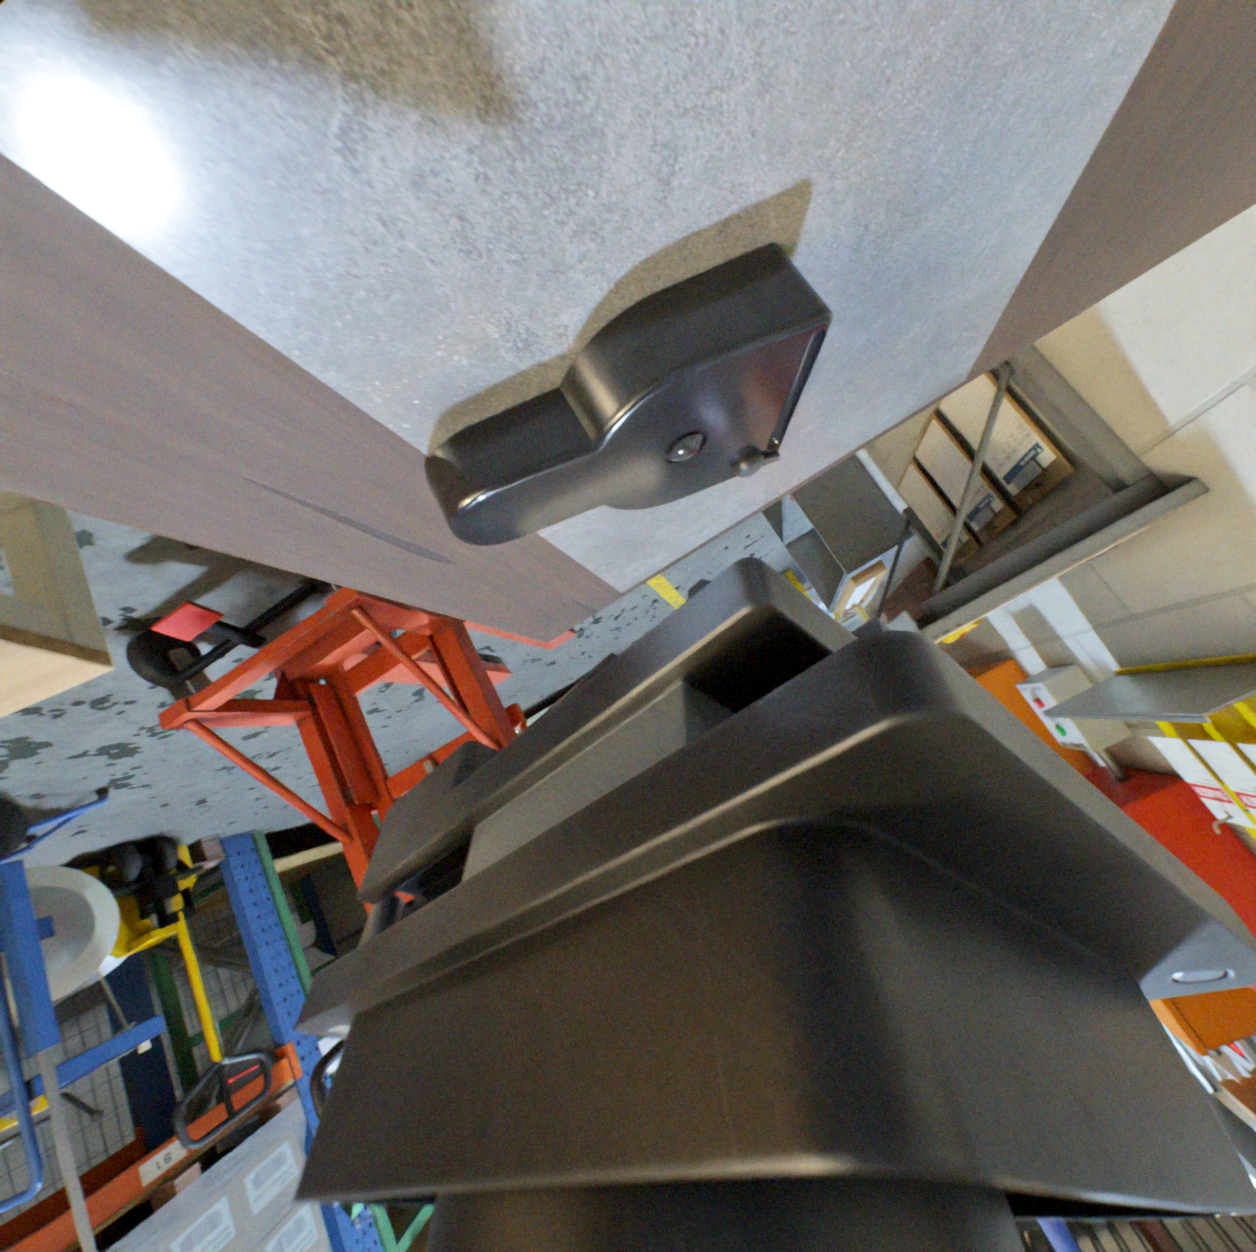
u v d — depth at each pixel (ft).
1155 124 0.725
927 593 5.158
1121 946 0.184
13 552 1.464
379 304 0.428
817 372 0.844
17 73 0.258
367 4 0.293
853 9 0.412
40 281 0.330
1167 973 0.200
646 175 0.442
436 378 0.515
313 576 0.694
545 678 11.459
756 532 9.693
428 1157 0.166
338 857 15.509
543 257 0.460
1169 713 2.241
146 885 7.964
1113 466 2.319
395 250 0.400
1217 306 1.745
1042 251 0.865
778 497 1.264
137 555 3.661
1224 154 0.881
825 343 0.783
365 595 3.922
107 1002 10.482
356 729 5.436
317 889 15.551
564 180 0.414
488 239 0.425
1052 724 3.889
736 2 0.372
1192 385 1.945
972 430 3.068
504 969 0.184
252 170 0.326
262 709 4.711
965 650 5.384
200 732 4.239
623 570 1.184
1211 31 0.622
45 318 0.346
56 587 1.439
